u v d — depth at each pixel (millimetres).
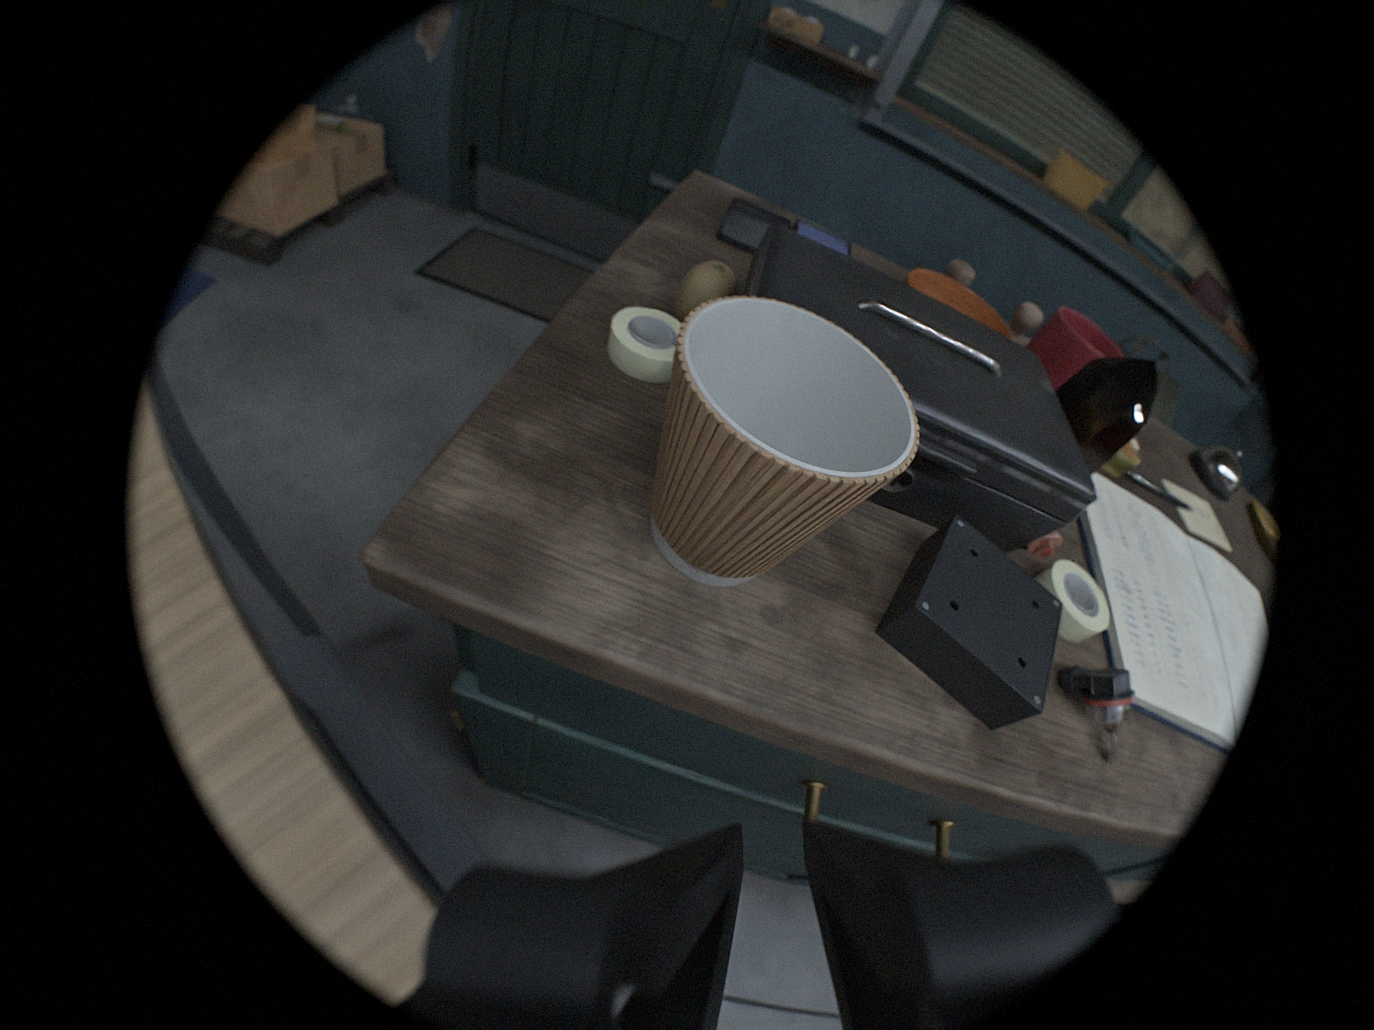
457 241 1856
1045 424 307
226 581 217
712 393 245
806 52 1339
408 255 1725
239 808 151
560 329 333
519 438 271
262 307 1384
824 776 317
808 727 232
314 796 164
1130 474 490
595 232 1961
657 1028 65
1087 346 399
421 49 1512
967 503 311
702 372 228
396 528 221
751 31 1332
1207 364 1667
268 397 1227
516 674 311
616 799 620
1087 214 1469
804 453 260
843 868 69
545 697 333
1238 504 621
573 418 292
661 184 1750
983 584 273
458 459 252
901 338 304
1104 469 486
